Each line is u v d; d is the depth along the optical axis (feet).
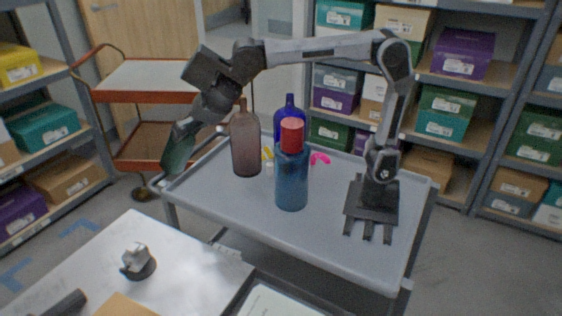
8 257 6.029
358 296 3.669
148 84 6.019
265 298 2.236
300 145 2.742
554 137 5.584
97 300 2.251
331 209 3.085
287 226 2.918
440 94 6.097
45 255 6.070
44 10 6.772
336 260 2.642
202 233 6.506
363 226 2.925
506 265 5.979
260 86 11.812
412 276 5.786
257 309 2.175
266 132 4.019
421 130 6.604
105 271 2.429
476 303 5.400
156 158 6.690
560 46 4.980
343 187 3.328
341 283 3.794
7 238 5.990
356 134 7.309
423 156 7.279
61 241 6.325
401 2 5.561
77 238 6.384
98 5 6.992
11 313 2.175
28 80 5.593
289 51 2.138
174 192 3.251
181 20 8.997
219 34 16.522
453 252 6.195
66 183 6.704
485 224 6.749
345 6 6.066
